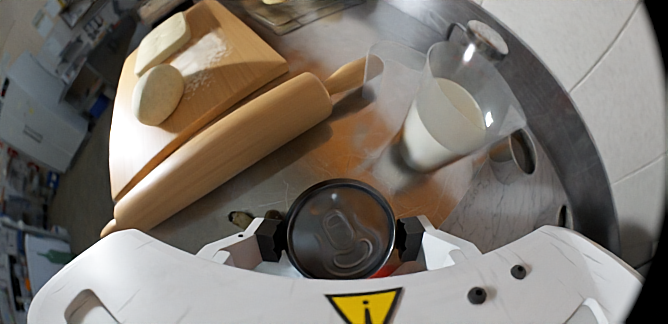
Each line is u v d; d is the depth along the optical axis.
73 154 1.421
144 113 0.192
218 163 0.159
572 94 0.078
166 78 0.202
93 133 1.694
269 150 0.179
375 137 0.202
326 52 0.264
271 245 0.079
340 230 0.077
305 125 0.182
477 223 0.143
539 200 0.125
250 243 0.076
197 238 0.174
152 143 0.214
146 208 0.143
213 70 0.254
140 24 0.608
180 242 0.172
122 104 0.275
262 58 0.248
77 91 1.412
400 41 0.265
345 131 0.208
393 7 0.318
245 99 0.243
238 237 0.075
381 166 0.188
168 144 0.210
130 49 0.460
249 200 0.188
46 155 0.897
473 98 0.131
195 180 0.155
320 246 0.075
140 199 0.142
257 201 0.187
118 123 0.252
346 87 0.196
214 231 0.177
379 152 0.194
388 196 0.175
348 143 0.202
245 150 0.164
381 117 0.211
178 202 0.156
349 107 0.220
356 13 0.310
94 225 1.062
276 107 0.166
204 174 0.157
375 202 0.081
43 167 1.102
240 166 0.172
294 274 0.153
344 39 0.275
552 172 0.131
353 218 0.079
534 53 0.118
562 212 0.082
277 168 0.200
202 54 0.280
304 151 0.204
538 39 0.105
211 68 0.257
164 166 0.154
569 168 0.102
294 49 0.275
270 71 0.236
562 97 0.095
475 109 0.127
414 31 0.277
